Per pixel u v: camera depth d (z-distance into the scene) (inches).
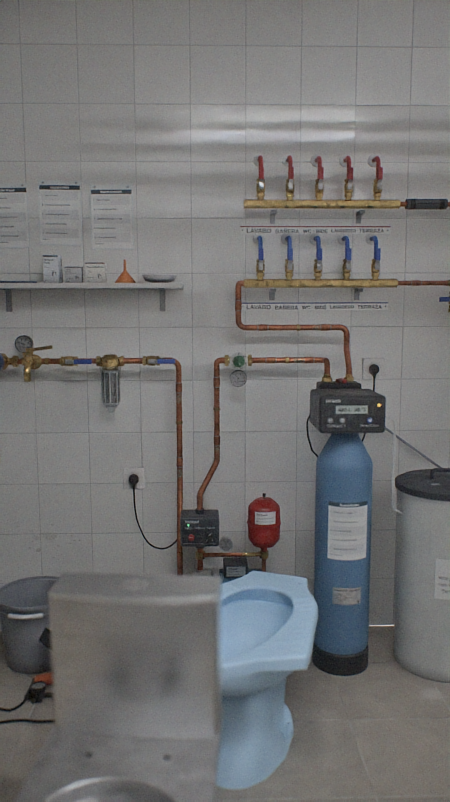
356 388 93.23
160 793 47.80
